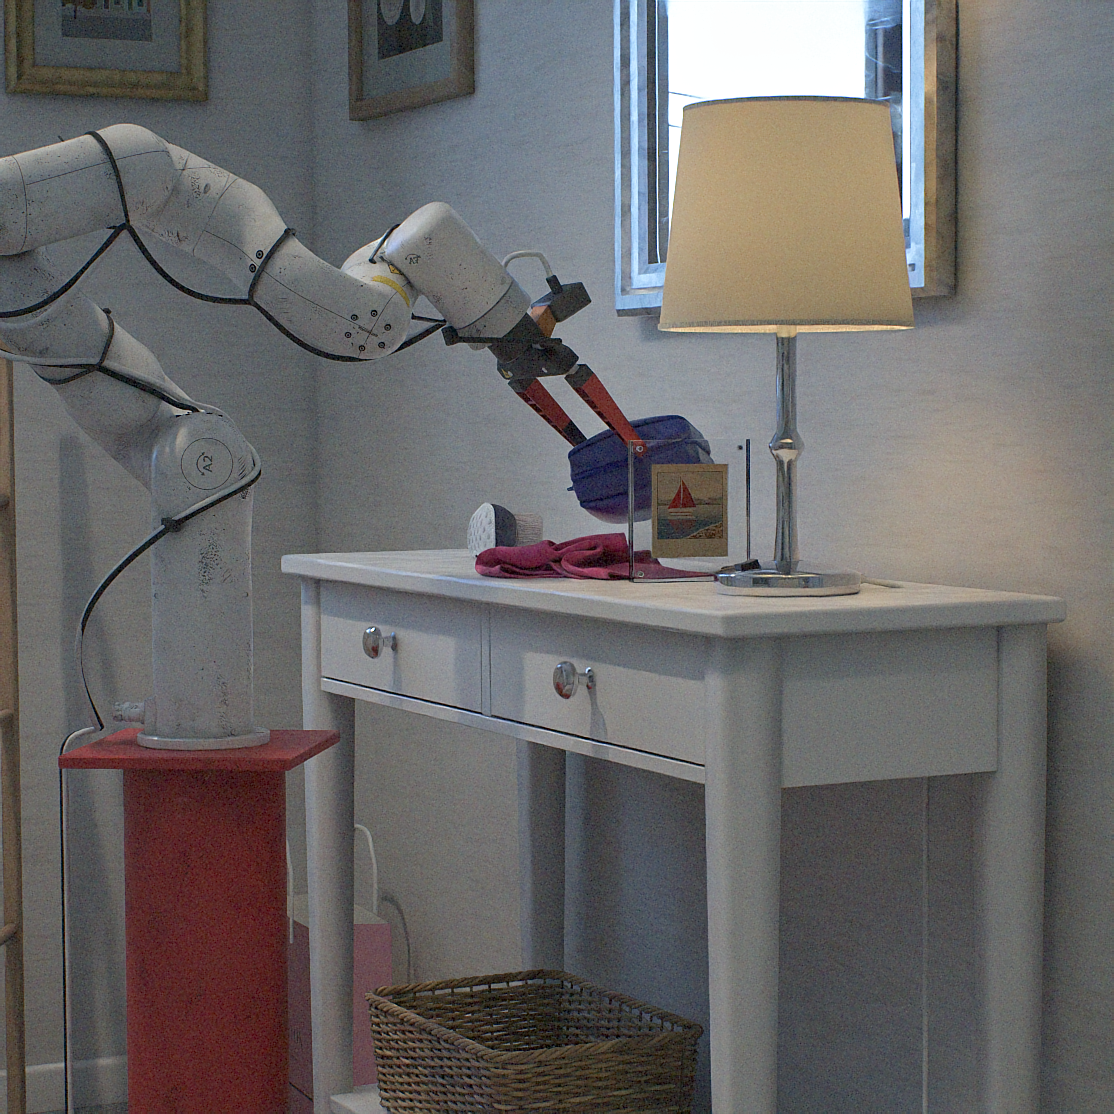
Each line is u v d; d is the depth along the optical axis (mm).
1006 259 2410
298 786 3939
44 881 3780
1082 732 2332
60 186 2452
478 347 2613
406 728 3657
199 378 3845
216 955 2564
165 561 2580
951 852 2514
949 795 2515
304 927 3528
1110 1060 2312
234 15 3843
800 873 2756
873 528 2616
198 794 2554
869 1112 2654
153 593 2601
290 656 3924
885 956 2620
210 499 2557
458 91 3391
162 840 2563
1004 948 2324
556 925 3169
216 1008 2567
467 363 3445
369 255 2606
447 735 3536
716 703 2217
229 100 3846
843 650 2245
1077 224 2317
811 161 2275
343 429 3827
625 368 3062
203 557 2572
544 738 2515
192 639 2576
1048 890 2383
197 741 2565
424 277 2575
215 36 3832
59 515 3766
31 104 3722
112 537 3800
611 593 2389
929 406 2524
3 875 3557
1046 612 2303
